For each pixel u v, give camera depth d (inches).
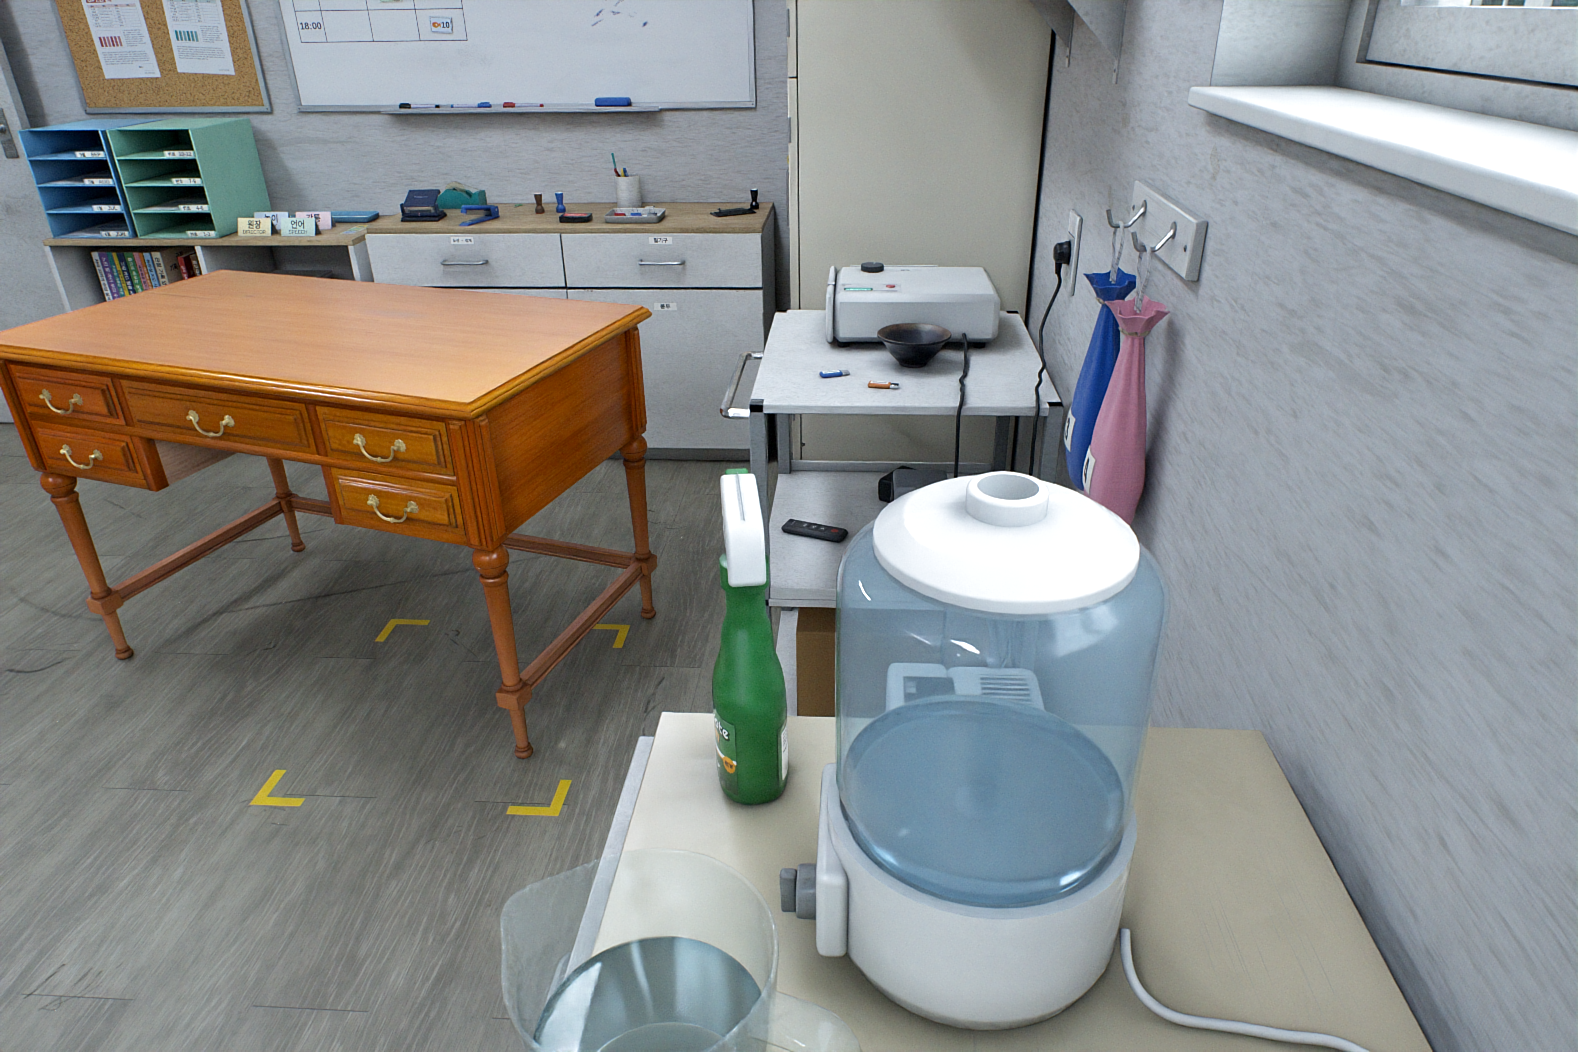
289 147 133.89
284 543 114.55
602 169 132.53
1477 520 22.33
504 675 77.43
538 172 133.24
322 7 125.39
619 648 94.98
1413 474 24.94
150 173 126.95
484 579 73.22
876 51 74.07
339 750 82.54
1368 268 27.35
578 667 92.36
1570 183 19.21
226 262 129.83
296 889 69.60
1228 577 37.23
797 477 85.61
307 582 106.71
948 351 70.59
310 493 126.22
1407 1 35.58
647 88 127.19
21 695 89.80
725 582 26.66
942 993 21.62
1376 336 26.86
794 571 71.56
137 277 131.96
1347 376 28.42
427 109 128.11
